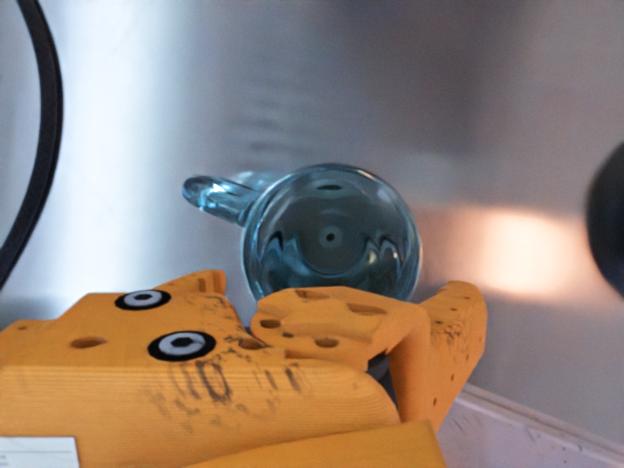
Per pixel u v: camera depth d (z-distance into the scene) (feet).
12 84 0.793
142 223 0.813
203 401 0.198
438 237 0.796
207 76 0.779
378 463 0.166
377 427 0.200
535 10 0.746
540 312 0.804
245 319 0.826
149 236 0.815
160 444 0.204
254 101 0.781
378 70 0.767
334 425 0.200
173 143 0.794
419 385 0.294
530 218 0.786
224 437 0.202
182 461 0.205
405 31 0.758
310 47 0.767
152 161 0.799
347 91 0.773
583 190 0.777
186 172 0.799
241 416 0.200
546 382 0.818
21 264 0.830
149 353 0.210
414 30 0.758
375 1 0.755
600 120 0.763
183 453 0.204
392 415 0.203
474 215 0.789
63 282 0.831
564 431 0.828
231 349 0.215
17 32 0.782
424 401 0.302
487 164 0.778
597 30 0.746
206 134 0.790
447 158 0.780
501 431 0.779
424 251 0.799
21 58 0.787
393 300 0.295
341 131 0.781
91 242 0.820
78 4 0.773
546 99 0.762
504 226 0.789
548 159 0.773
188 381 0.199
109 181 0.806
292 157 0.789
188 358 0.206
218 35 0.771
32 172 0.788
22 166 0.809
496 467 0.787
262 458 0.180
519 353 0.814
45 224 0.820
